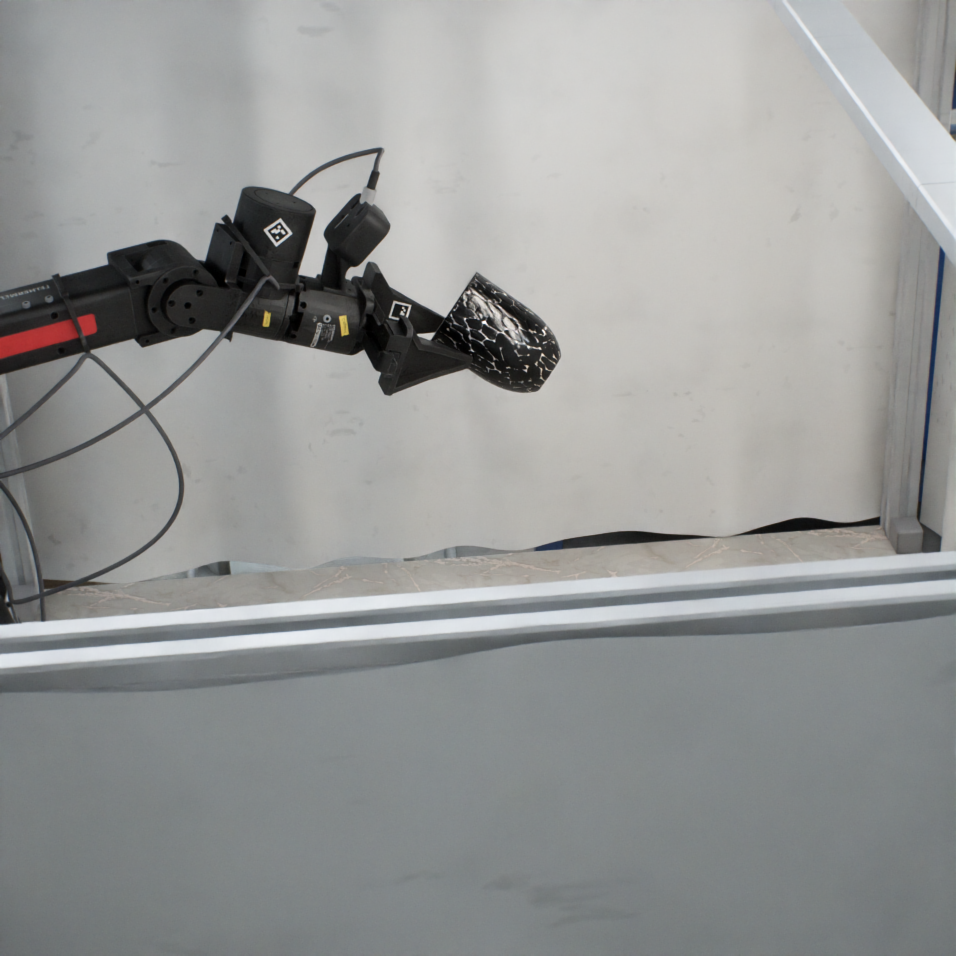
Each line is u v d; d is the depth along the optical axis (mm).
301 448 2016
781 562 2061
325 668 712
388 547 2089
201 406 2009
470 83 1856
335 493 2060
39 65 1804
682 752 729
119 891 731
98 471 2009
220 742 699
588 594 730
